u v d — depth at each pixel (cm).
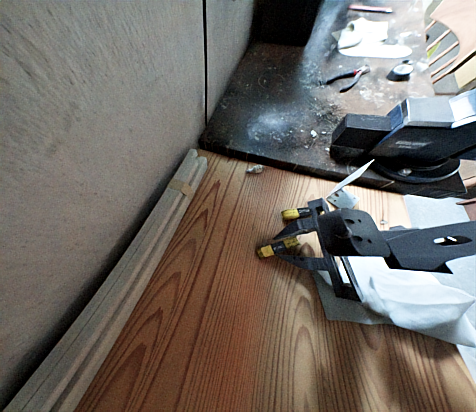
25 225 15.2
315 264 21.2
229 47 46.8
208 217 32.2
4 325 16.9
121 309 22.2
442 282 95.6
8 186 13.8
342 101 46.6
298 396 21.5
